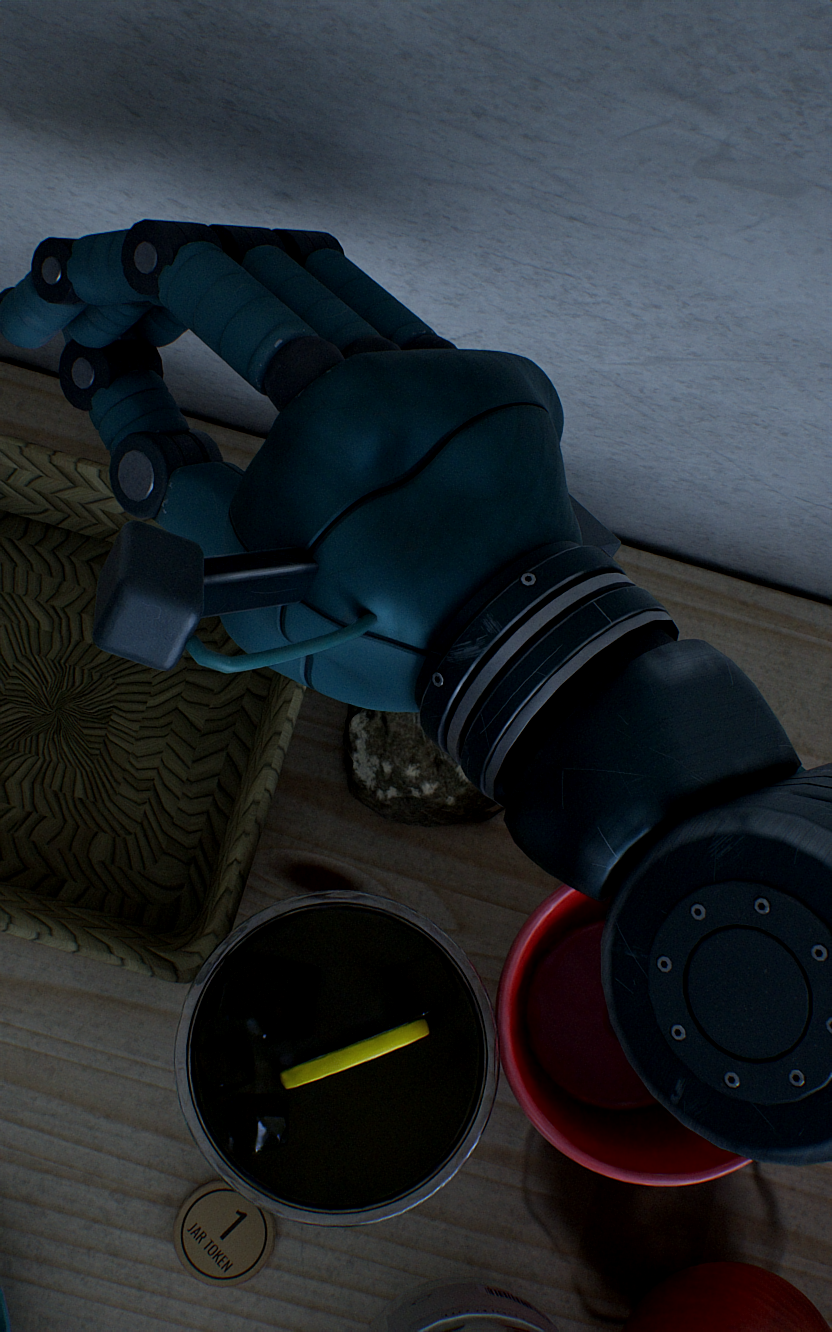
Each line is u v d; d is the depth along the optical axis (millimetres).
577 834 359
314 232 448
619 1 358
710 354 512
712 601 696
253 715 673
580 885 363
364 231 500
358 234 503
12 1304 635
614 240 460
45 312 436
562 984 655
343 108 435
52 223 562
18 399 703
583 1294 642
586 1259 644
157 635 338
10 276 622
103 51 443
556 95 400
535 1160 651
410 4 382
